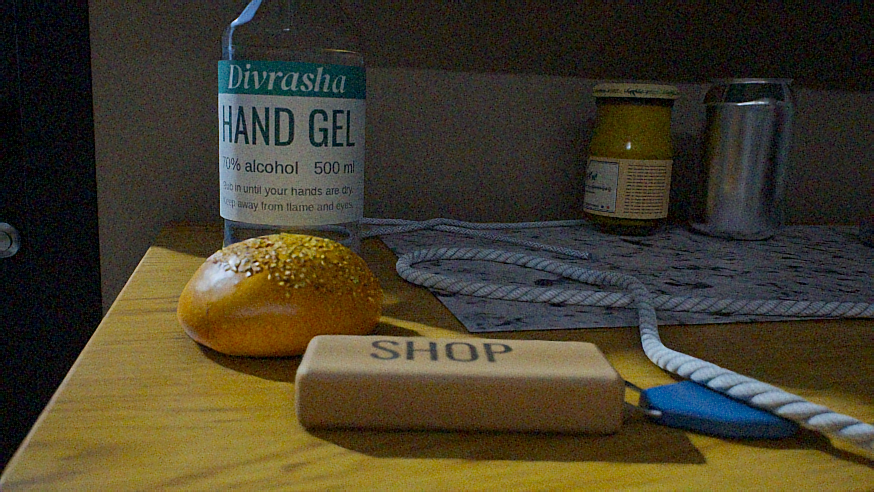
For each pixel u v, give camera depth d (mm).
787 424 205
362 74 363
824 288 392
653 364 266
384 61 551
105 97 510
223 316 246
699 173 541
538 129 590
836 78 646
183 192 534
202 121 528
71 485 168
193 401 217
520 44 573
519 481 178
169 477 173
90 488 167
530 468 185
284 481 174
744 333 309
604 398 200
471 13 559
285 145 342
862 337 310
